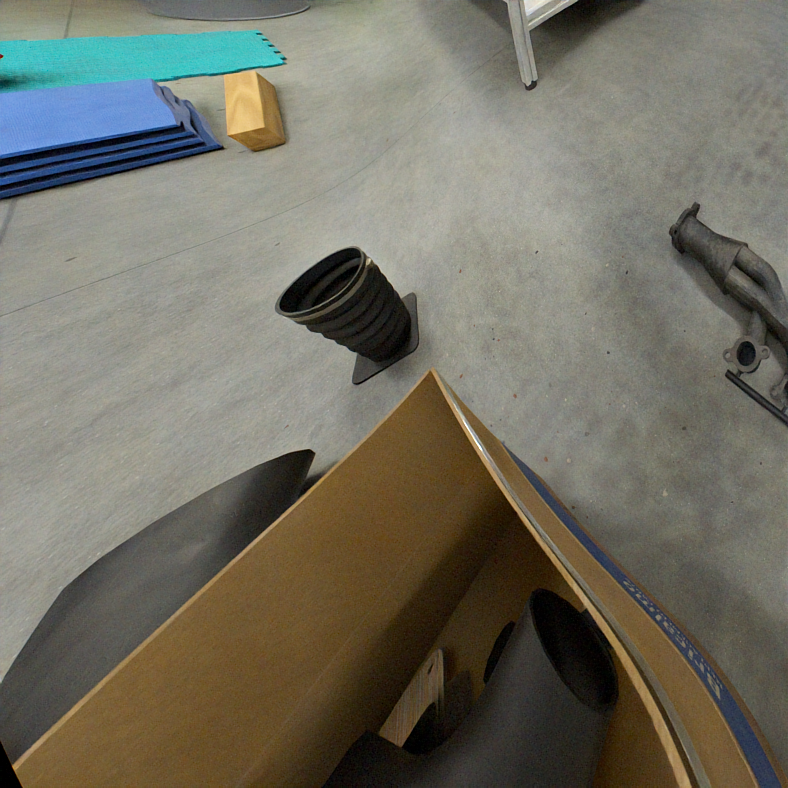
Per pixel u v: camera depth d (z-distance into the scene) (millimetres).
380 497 310
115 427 622
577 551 323
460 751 295
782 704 406
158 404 637
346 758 304
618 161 1101
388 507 318
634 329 796
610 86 1324
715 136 1173
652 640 273
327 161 1077
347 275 637
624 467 618
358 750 307
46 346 719
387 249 855
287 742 317
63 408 649
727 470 624
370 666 358
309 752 338
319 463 557
